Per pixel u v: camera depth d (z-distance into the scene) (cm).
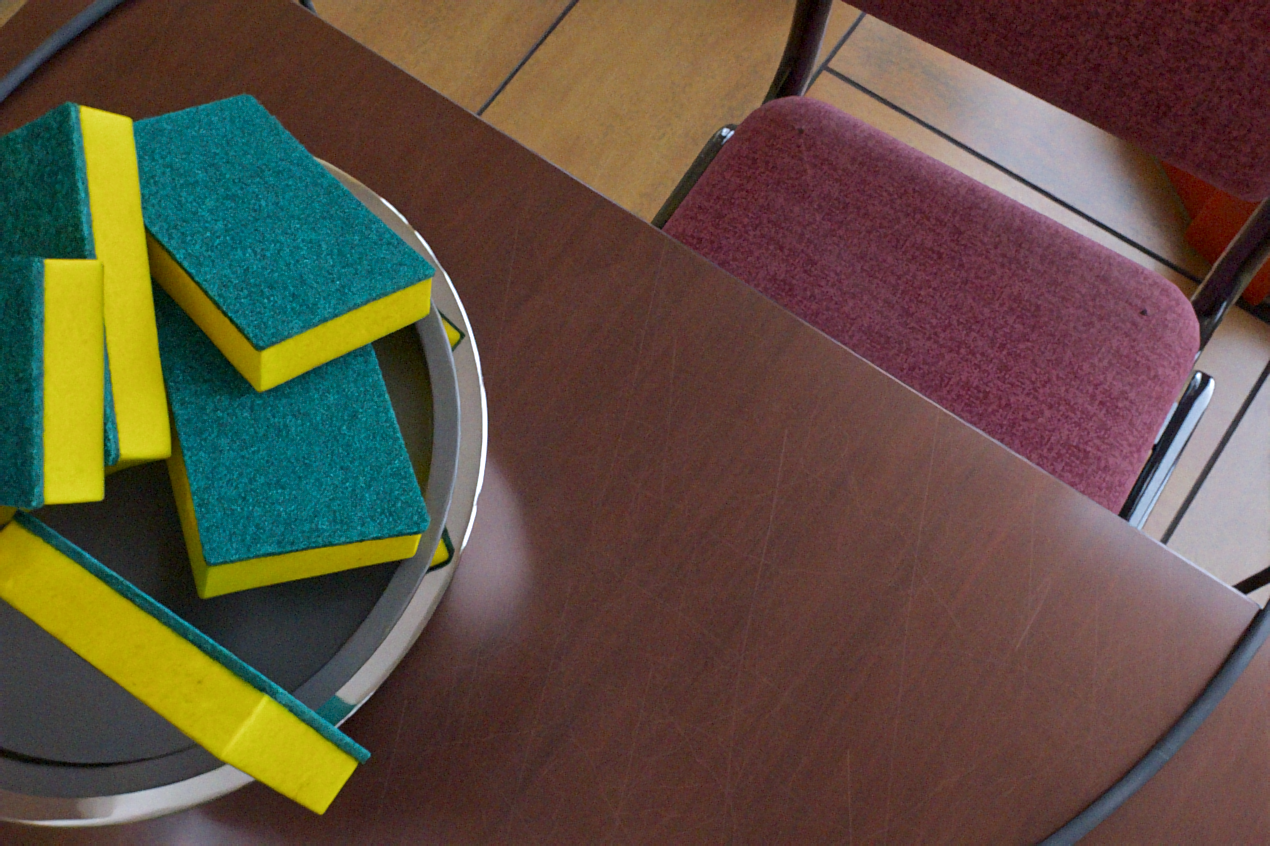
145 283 40.0
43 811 40.7
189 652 34.9
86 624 35.7
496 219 60.8
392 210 47.2
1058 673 52.9
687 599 54.5
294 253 41.8
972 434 56.4
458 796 52.3
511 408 57.7
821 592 54.4
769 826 51.4
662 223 99.9
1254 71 77.3
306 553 39.5
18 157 39.8
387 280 42.1
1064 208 143.1
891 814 51.4
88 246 38.2
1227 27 76.2
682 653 53.8
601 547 55.4
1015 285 88.6
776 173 92.4
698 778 52.1
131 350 39.1
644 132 148.4
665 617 54.3
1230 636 53.1
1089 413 85.6
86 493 37.3
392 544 41.2
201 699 34.0
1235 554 129.7
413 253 43.3
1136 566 54.2
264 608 43.8
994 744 52.1
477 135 62.3
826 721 52.6
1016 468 55.8
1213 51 77.8
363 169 62.0
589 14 154.0
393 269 42.5
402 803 52.3
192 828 52.3
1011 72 87.4
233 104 46.1
